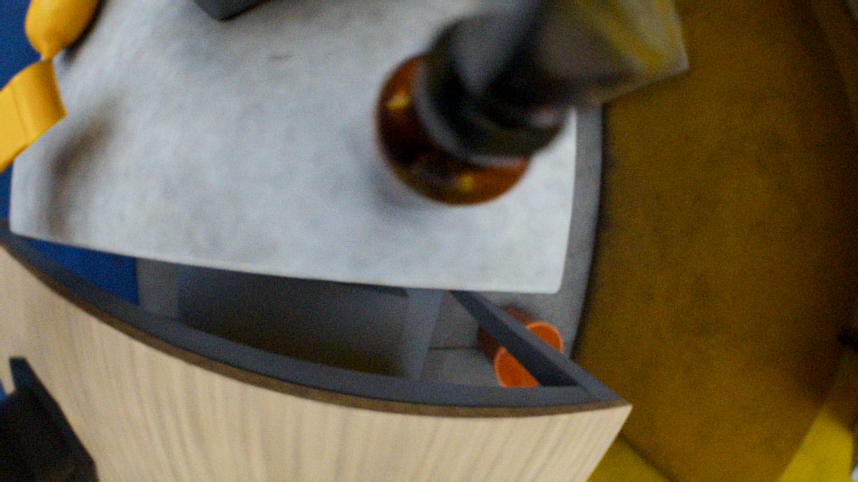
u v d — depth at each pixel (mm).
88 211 99
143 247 113
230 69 111
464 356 1112
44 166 78
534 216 151
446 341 1088
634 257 920
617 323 967
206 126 113
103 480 113
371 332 772
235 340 703
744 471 258
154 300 847
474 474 179
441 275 146
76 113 83
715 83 485
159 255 117
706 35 448
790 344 268
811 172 218
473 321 1096
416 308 891
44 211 84
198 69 106
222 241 124
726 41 380
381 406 164
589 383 251
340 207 133
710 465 382
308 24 115
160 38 94
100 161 97
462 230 145
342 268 137
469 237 146
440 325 1074
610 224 1065
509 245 151
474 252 148
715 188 564
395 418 158
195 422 135
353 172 132
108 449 116
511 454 182
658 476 533
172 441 132
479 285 151
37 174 76
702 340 573
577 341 1194
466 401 194
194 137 113
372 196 135
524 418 178
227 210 122
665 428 611
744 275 457
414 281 145
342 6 116
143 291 830
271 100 119
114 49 84
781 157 312
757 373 351
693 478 415
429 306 898
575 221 1125
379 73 127
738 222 484
